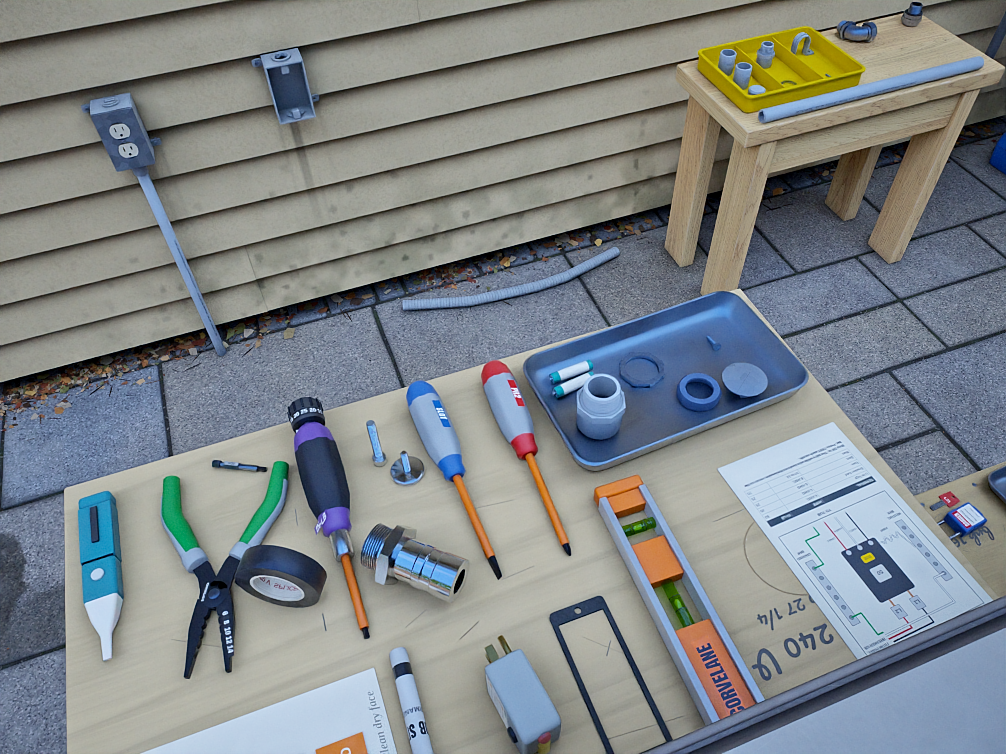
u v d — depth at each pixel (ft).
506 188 6.207
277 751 1.814
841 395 5.781
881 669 0.951
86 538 2.129
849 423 2.370
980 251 6.745
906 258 6.718
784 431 2.358
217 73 4.798
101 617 1.990
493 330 6.311
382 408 2.460
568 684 1.895
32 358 5.767
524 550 2.129
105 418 5.846
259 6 4.605
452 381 2.523
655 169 6.579
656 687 1.885
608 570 2.084
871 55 5.568
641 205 6.820
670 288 6.564
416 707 1.829
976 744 0.878
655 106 6.089
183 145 5.033
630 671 1.911
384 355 6.172
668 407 2.401
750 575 2.063
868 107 5.219
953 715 0.898
